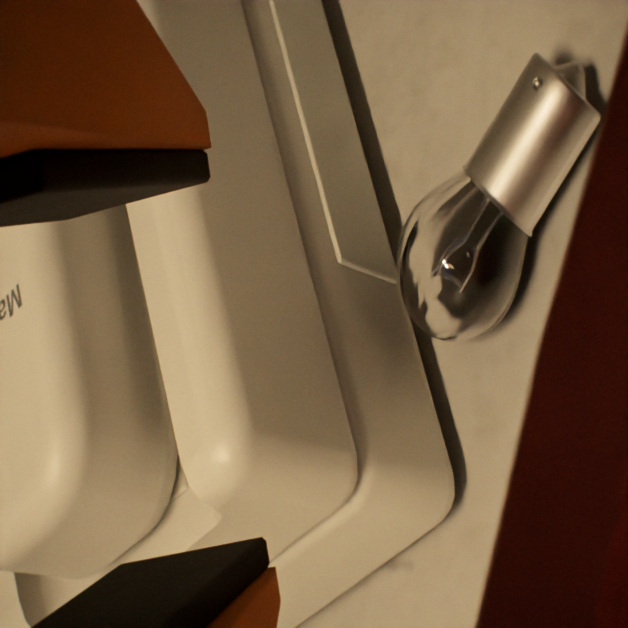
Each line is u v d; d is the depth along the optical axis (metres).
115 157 0.098
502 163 0.272
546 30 0.290
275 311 0.259
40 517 0.239
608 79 0.279
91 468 0.238
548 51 0.289
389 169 0.311
